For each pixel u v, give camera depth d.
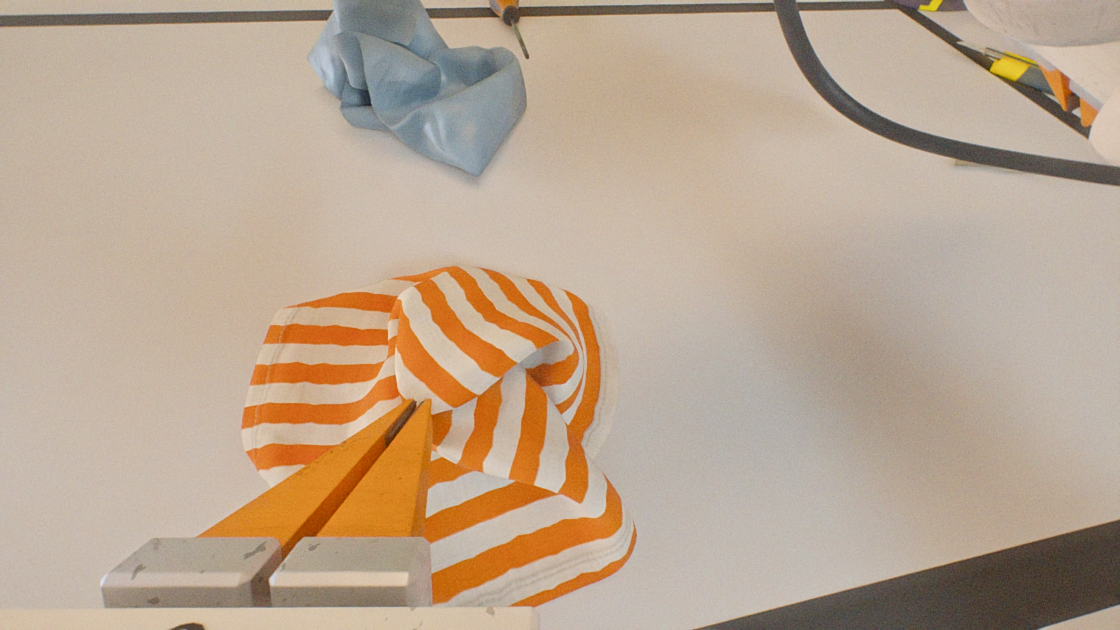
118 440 0.200
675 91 0.409
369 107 0.326
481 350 0.183
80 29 0.415
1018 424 0.229
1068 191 0.351
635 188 0.324
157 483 0.190
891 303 0.273
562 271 0.273
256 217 0.286
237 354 0.228
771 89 0.421
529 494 0.193
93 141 0.321
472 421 0.184
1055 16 0.116
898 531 0.195
